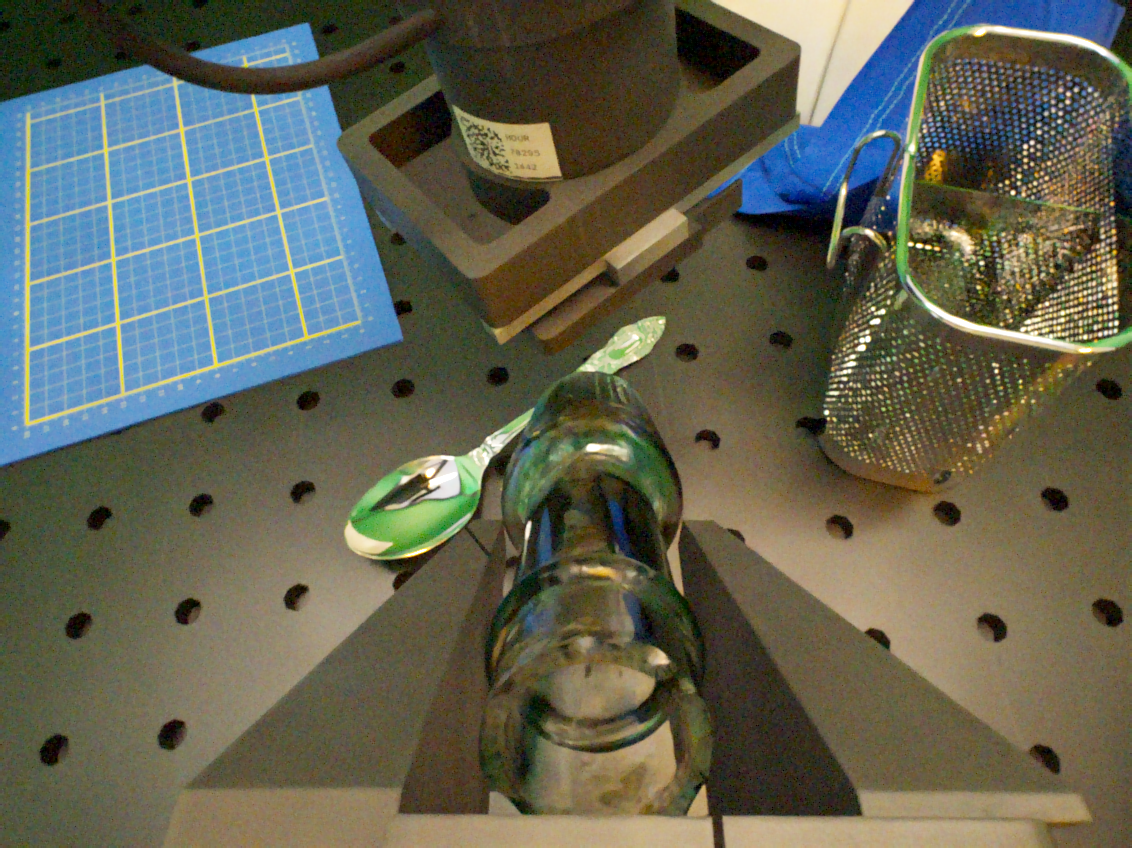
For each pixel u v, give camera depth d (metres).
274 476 0.362
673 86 0.167
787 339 0.389
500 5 0.130
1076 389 0.361
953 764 0.065
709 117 0.168
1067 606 0.313
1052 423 0.353
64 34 0.544
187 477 0.365
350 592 0.333
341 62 0.135
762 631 0.095
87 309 0.416
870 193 0.382
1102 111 0.299
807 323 0.388
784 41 0.176
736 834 0.055
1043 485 0.339
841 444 0.333
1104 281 0.264
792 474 0.348
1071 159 0.318
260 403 0.383
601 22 0.139
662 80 0.160
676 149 0.168
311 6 0.544
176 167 0.466
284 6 0.545
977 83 0.322
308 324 0.402
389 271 0.420
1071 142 0.318
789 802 0.080
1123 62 0.287
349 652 0.089
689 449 0.357
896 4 0.388
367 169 0.184
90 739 0.309
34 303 0.420
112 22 0.111
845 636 0.094
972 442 0.293
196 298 0.415
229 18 0.542
